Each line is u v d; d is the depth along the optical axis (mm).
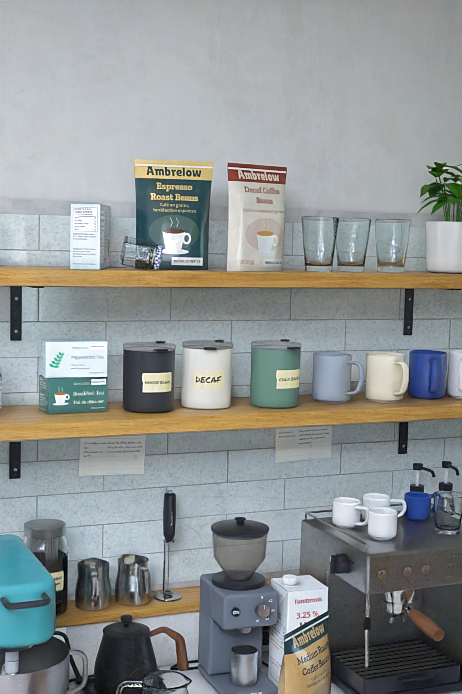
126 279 2175
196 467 2532
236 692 2259
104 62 2358
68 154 2347
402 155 2674
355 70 2600
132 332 2436
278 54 2517
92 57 2346
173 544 2529
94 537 2451
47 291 2351
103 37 2351
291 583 2317
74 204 2152
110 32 2356
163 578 2502
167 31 2406
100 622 2363
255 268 2364
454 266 2556
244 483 2585
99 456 2435
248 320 2548
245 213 2336
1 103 2280
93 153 2369
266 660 2489
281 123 2538
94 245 2160
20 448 2358
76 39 2329
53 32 2308
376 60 2619
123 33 2368
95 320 2400
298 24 2529
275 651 2347
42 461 2387
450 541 2328
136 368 2281
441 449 2798
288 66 2530
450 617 2377
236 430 2349
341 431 2676
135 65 2386
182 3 2413
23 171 2313
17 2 2272
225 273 2258
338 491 2690
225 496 2569
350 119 2608
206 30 2442
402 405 2491
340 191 2617
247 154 2512
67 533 2425
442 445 2798
